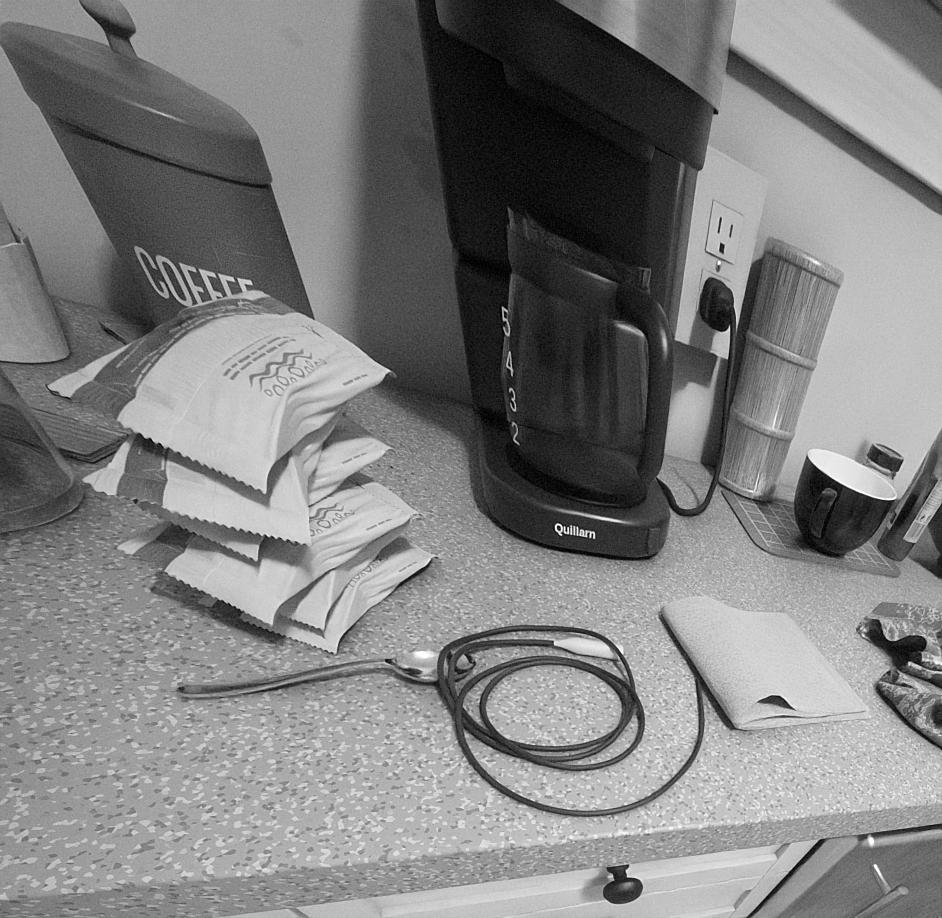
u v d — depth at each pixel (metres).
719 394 0.535
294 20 0.300
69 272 0.353
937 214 0.460
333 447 0.229
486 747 0.241
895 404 0.597
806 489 0.479
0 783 0.168
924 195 0.446
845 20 0.349
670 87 0.211
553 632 0.311
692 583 0.406
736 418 0.508
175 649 0.219
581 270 0.262
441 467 0.388
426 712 0.242
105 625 0.215
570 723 0.269
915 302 0.514
